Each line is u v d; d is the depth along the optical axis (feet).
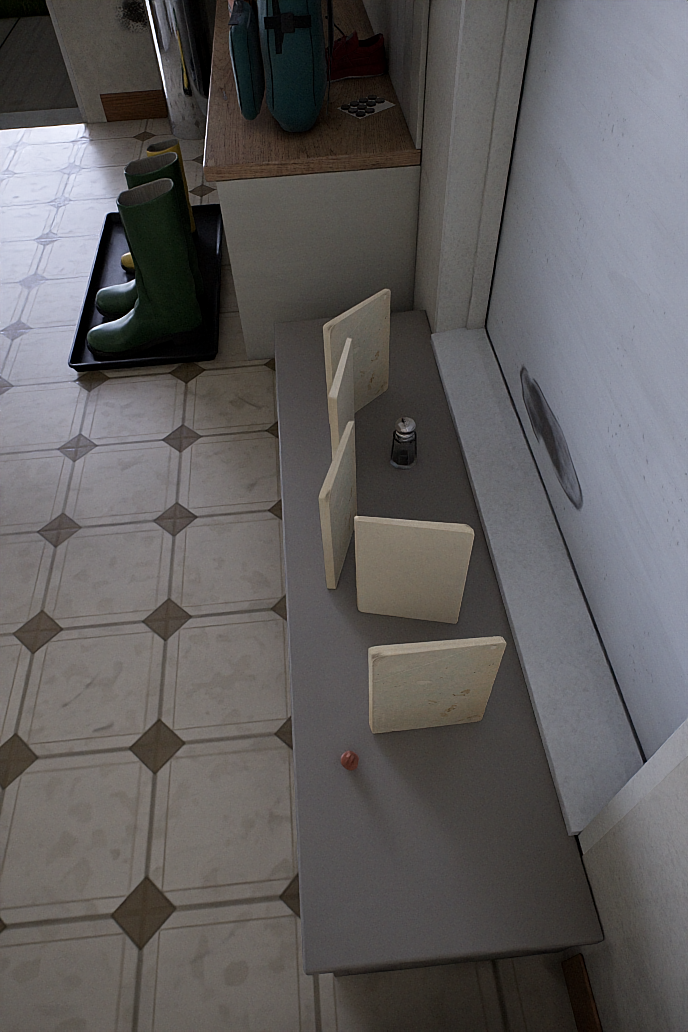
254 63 4.204
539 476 3.562
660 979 1.934
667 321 2.160
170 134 8.118
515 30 3.058
